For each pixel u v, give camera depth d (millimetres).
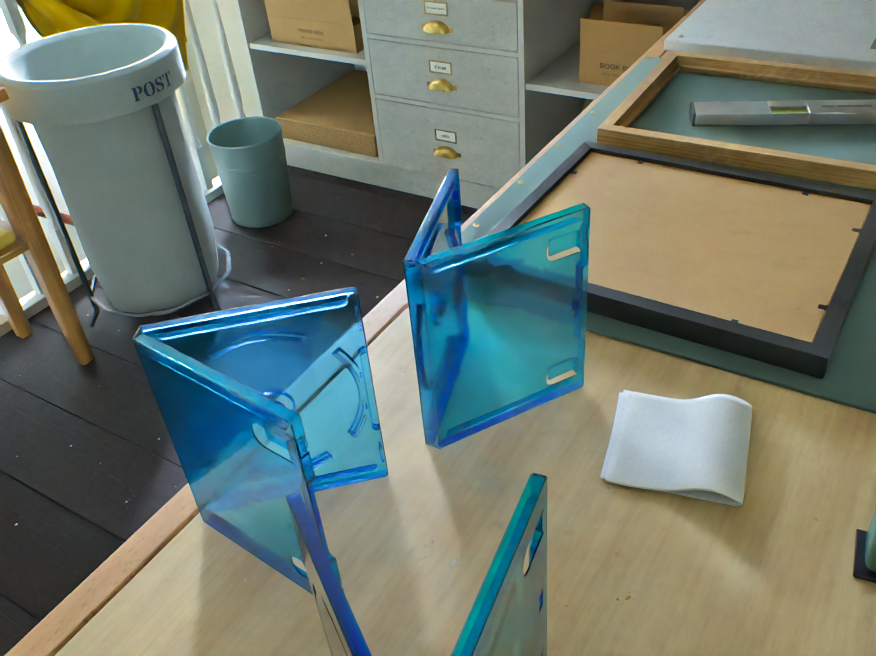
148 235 2114
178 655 513
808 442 612
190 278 2254
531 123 2443
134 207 2061
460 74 2427
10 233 1957
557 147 1028
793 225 810
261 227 2749
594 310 748
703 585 523
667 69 1159
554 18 2387
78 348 2189
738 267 761
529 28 2268
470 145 2554
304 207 2837
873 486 575
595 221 846
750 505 570
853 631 491
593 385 680
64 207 3558
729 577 526
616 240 814
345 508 596
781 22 1282
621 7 2299
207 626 528
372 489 609
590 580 532
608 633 502
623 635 500
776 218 823
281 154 2663
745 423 617
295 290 2433
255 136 2780
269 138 2771
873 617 497
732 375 676
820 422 627
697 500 577
